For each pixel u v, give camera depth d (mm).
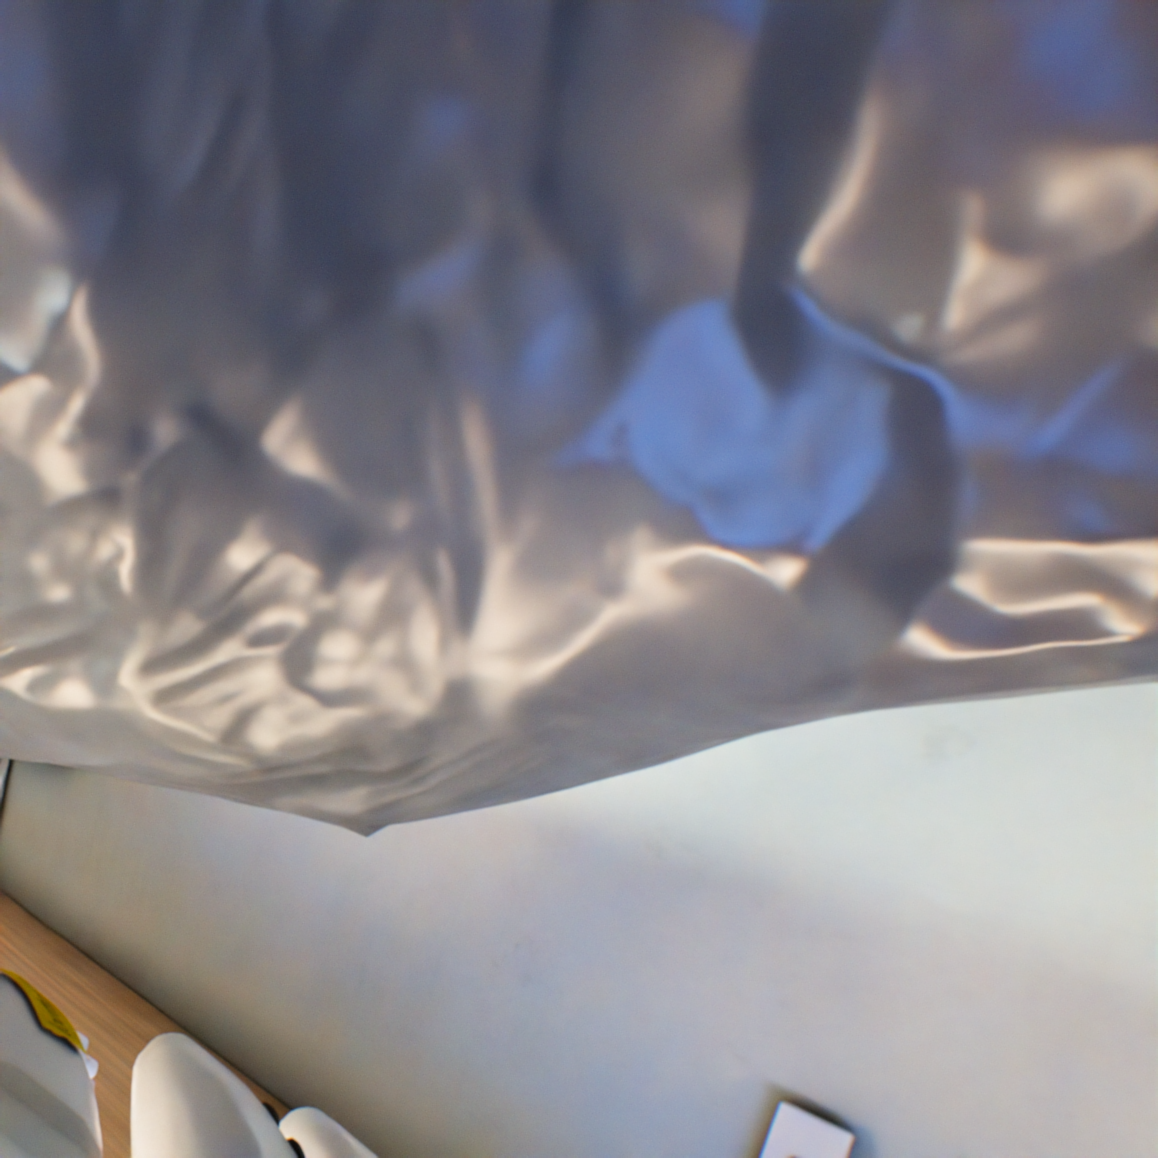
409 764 132
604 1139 370
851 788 313
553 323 83
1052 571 81
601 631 104
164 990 599
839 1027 311
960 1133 285
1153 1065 254
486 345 86
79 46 62
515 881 408
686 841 353
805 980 320
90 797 682
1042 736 276
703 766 350
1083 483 77
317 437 92
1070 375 74
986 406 77
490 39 68
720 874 343
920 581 87
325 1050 488
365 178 74
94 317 78
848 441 83
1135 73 62
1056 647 87
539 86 70
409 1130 444
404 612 110
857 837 310
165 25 63
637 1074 362
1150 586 79
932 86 66
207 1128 63
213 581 107
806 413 83
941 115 67
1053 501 78
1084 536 79
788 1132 315
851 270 76
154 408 86
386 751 129
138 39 63
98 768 149
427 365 87
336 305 82
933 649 91
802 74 67
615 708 115
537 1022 396
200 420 88
